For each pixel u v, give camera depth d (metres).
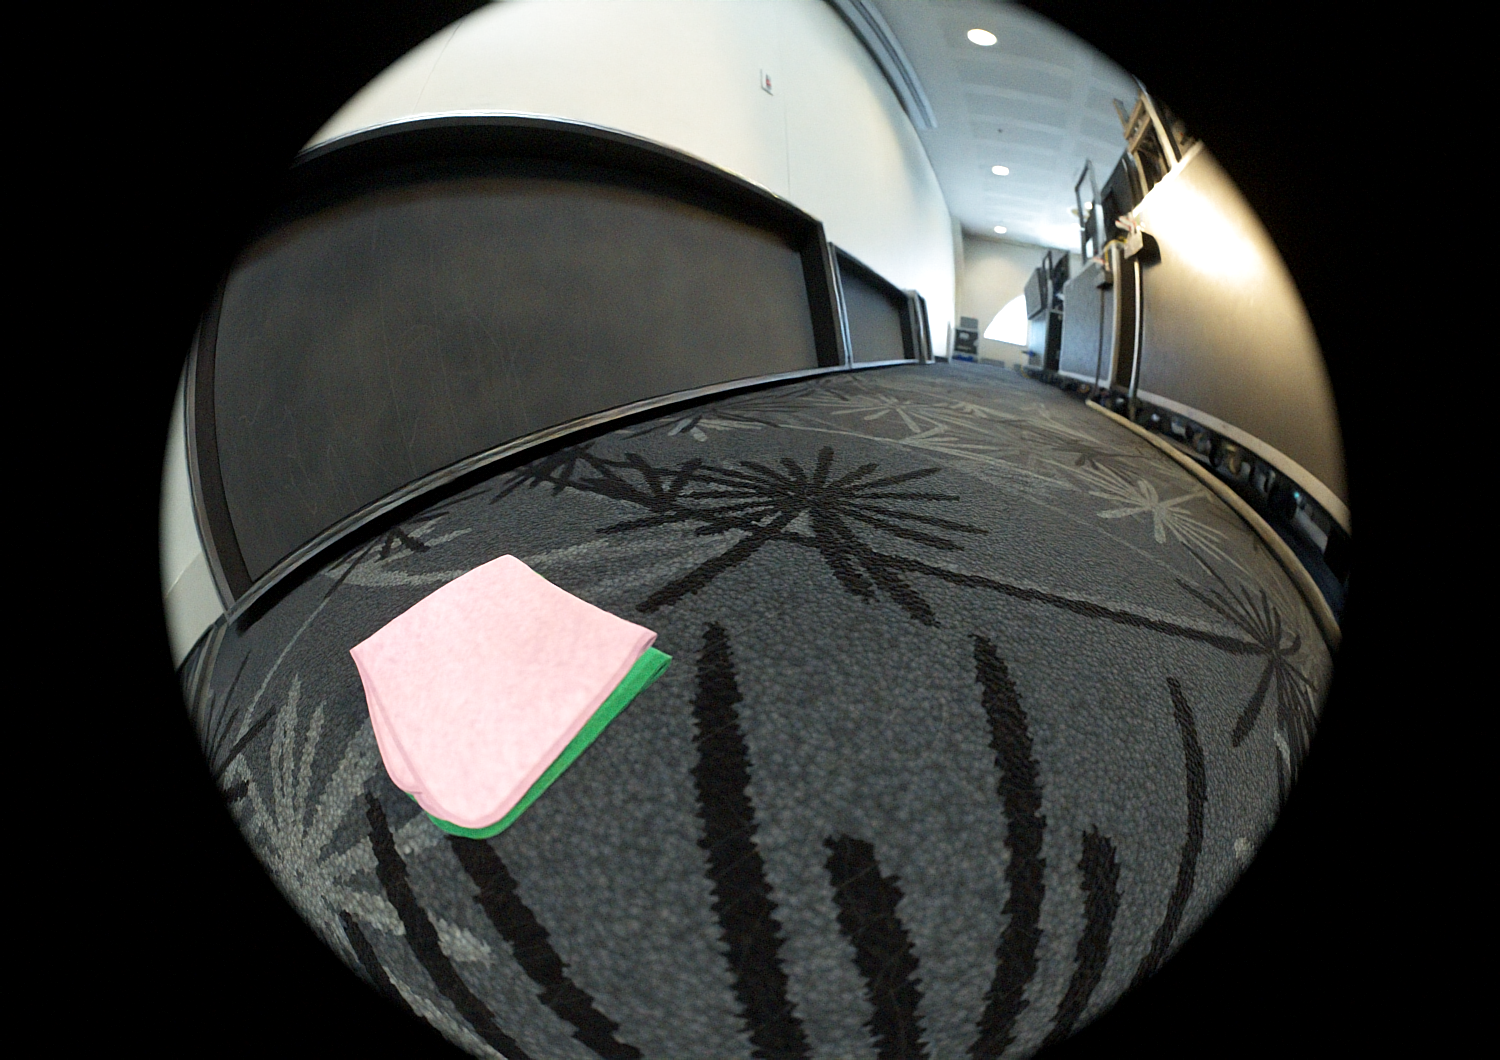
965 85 0.962
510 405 0.431
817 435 0.434
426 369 0.314
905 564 0.196
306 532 0.200
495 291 0.362
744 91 0.542
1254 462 0.456
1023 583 0.173
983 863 0.062
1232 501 0.259
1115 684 0.102
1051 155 1.454
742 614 0.166
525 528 0.245
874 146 1.335
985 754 0.094
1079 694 0.105
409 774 0.068
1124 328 0.940
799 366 1.077
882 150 1.444
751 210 0.779
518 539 0.231
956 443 0.420
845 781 0.095
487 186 0.272
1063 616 0.146
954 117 1.555
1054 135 1.075
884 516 0.246
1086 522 0.233
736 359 0.829
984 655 0.134
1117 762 0.072
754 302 0.853
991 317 5.896
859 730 0.111
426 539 0.235
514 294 0.388
